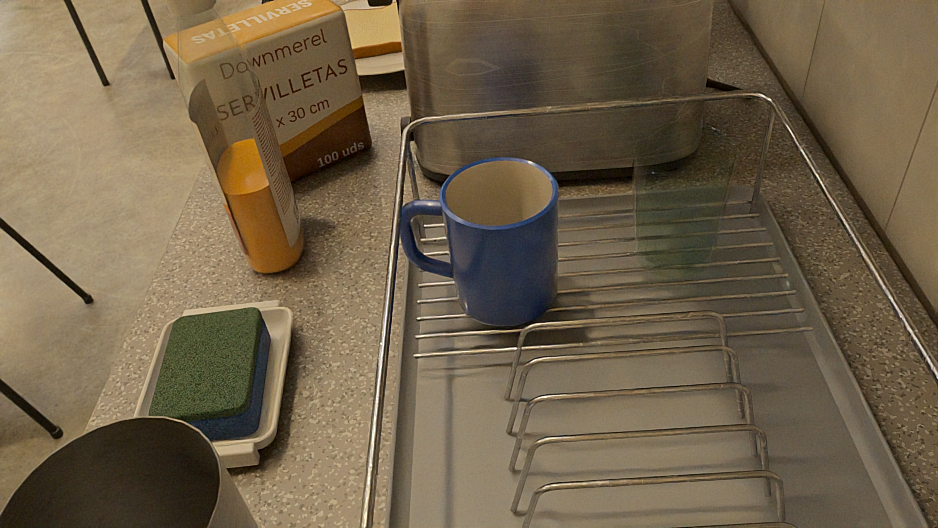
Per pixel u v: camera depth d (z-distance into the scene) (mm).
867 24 607
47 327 1936
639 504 448
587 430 489
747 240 611
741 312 533
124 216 2269
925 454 460
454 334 542
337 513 465
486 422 501
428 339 561
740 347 529
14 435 1684
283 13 667
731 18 913
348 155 751
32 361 1851
